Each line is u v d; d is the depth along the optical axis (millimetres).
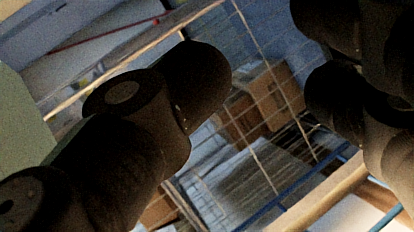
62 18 2832
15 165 299
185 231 1649
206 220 1672
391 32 62
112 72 1065
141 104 86
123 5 3398
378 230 888
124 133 82
